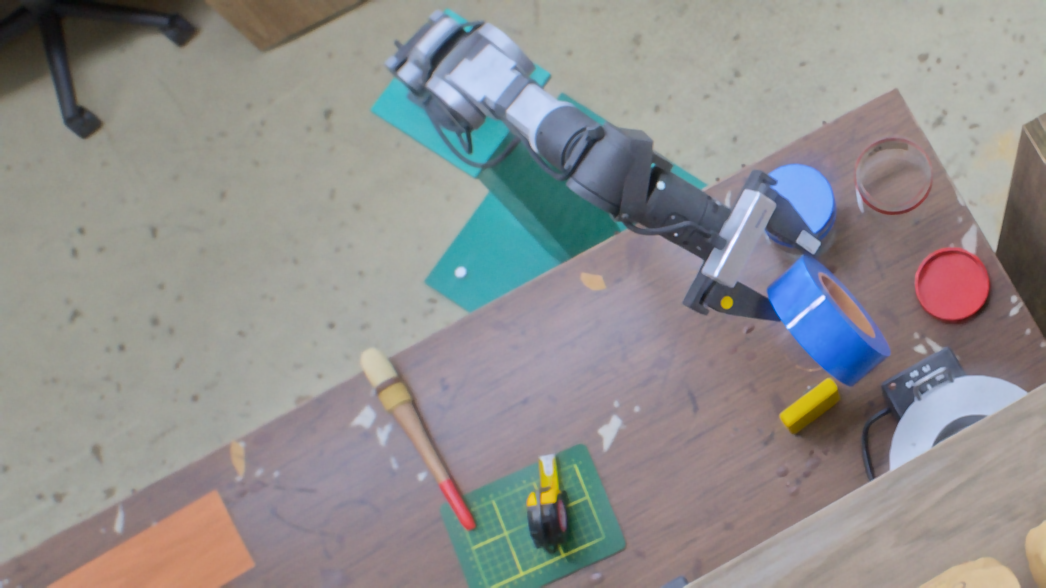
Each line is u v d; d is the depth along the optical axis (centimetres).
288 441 175.4
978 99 279.0
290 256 272.3
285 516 173.6
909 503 129.4
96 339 269.1
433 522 173.6
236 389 267.4
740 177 182.0
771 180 149.0
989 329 178.5
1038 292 201.4
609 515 173.5
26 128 276.9
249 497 174.0
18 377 267.6
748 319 178.5
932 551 128.6
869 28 281.7
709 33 281.3
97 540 173.0
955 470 130.0
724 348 177.8
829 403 173.0
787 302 146.9
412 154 276.3
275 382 267.7
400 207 274.3
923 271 179.6
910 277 179.7
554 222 235.1
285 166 275.7
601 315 178.5
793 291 147.0
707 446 175.5
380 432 175.6
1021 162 171.8
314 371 268.1
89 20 281.2
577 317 178.5
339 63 279.7
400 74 176.3
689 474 174.8
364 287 271.2
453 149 172.1
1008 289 179.4
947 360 170.6
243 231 273.2
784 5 282.5
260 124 277.3
